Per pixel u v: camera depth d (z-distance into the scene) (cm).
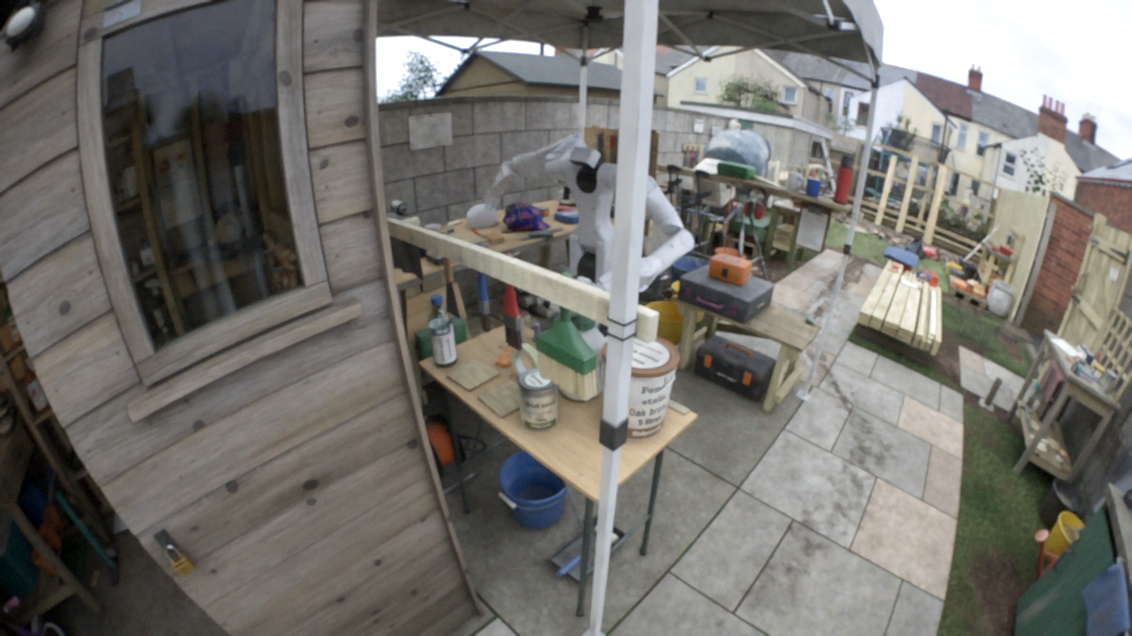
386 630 102.2
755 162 324.3
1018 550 141.1
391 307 71.0
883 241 660.4
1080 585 73.1
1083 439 159.3
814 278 445.3
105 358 34.0
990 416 238.6
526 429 112.8
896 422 233.4
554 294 76.2
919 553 152.5
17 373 68.9
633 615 139.5
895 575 145.2
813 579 148.7
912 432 225.0
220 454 54.5
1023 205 419.2
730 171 218.3
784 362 220.7
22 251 17.3
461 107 234.7
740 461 206.5
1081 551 82.2
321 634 83.6
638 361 102.0
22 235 16.6
